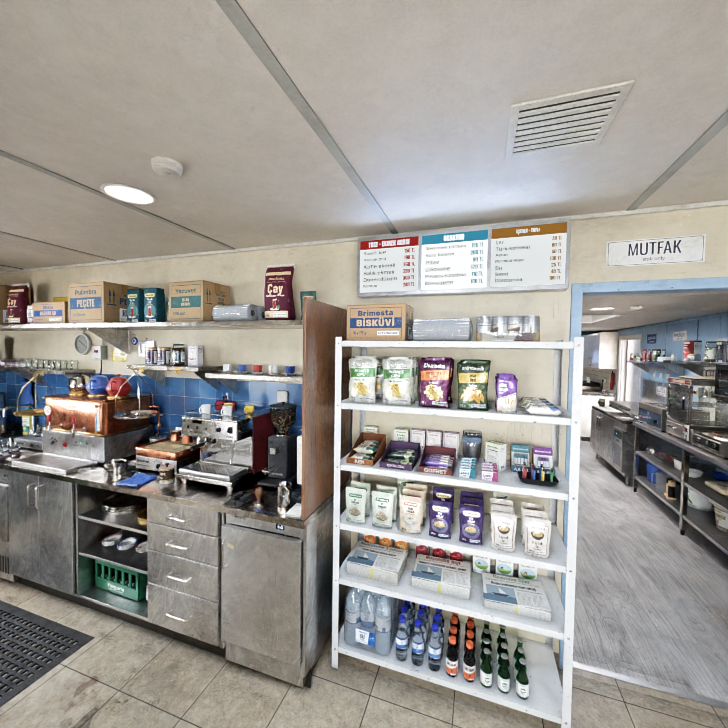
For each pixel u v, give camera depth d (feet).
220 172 4.674
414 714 5.453
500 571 6.233
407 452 6.371
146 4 2.410
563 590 6.221
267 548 5.763
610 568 9.225
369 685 5.909
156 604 6.620
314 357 5.714
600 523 11.653
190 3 2.397
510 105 3.332
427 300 6.868
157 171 4.450
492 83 3.063
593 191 5.074
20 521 7.904
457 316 6.691
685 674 6.220
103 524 7.882
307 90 3.175
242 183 4.975
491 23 2.508
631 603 7.949
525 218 6.123
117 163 4.491
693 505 11.471
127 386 8.568
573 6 2.381
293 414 7.095
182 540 6.365
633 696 5.803
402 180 4.818
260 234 7.175
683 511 10.942
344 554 7.215
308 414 5.565
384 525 5.957
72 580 7.385
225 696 5.693
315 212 5.983
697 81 3.020
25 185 5.155
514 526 5.320
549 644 6.325
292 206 5.746
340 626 7.152
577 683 6.009
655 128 3.649
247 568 5.906
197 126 3.715
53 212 6.176
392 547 7.018
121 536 7.824
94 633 6.910
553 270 5.874
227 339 8.459
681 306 11.108
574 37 2.612
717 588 8.518
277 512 5.799
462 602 5.607
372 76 3.003
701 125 3.595
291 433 7.188
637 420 15.020
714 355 11.957
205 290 7.428
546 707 5.207
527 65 2.869
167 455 7.388
